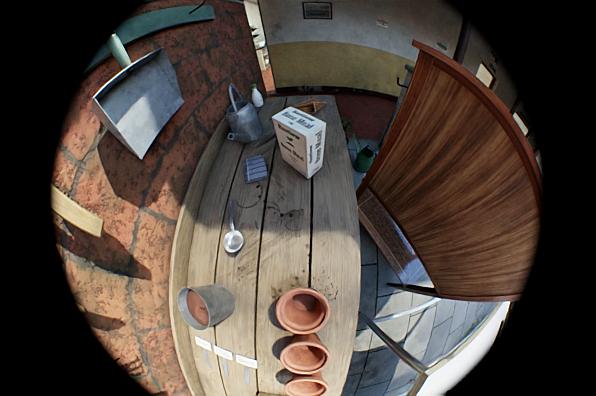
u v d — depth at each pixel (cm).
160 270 23.4
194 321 17.9
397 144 34.6
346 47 130.8
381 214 84.7
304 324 20.2
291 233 35.8
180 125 31.7
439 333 41.9
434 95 15.5
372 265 95.8
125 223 15.1
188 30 14.5
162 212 27.9
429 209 32.5
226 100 54.7
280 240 35.2
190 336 21.1
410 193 38.5
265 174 43.3
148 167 22.5
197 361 15.6
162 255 25.6
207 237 36.9
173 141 30.3
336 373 15.8
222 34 31.4
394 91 182.6
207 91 39.9
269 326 25.2
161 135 25.1
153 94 15.7
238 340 22.7
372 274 92.5
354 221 35.6
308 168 37.5
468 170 15.5
